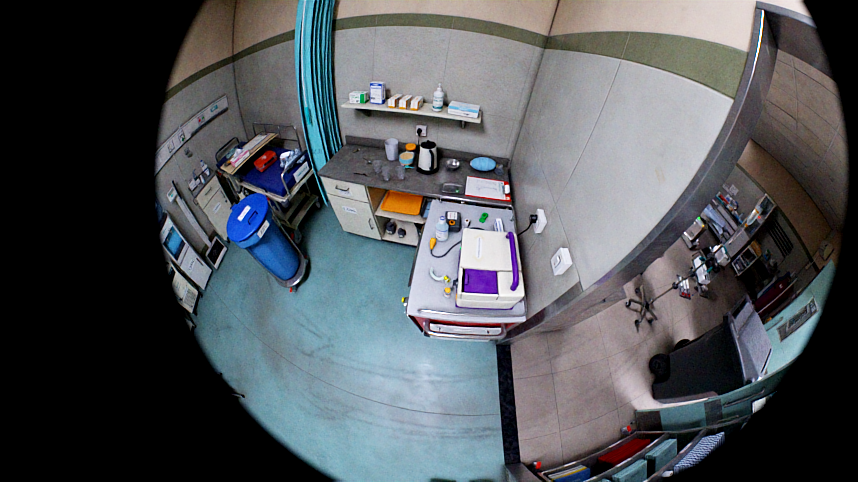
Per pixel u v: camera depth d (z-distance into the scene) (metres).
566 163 0.755
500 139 1.635
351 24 0.908
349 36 0.963
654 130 0.346
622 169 0.445
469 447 0.427
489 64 1.261
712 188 0.239
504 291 0.619
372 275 1.411
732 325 0.438
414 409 0.617
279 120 1.201
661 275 2.052
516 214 1.339
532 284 0.862
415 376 0.852
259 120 1.106
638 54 0.381
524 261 1.029
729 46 0.129
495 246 0.770
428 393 0.765
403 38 1.072
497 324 0.776
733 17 0.094
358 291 1.239
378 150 1.537
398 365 0.880
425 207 1.661
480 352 1.149
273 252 0.707
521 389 0.922
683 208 0.260
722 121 0.180
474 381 0.934
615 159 0.476
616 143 0.477
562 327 1.282
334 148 1.379
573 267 0.578
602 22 0.538
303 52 0.699
